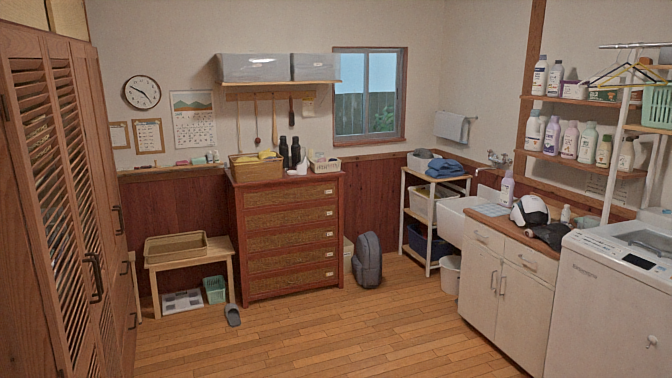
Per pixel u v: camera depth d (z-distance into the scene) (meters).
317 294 3.467
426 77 3.870
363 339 2.909
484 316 2.799
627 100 2.032
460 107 3.692
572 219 2.661
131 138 3.132
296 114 3.526
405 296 3.429
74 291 1.389
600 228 2.067
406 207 4.142
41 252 1.084
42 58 1.293
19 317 1.093
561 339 2.122
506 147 3.240
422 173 3.704
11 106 0.986
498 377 2.561
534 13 2.865
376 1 3.526
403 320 3.117
